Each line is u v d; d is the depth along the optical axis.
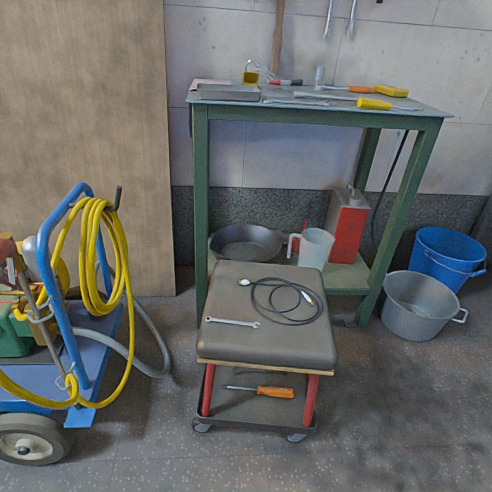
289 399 0.940
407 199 1.006
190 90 0.912
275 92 0.971
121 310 1.077
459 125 1.288
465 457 0.923
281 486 0.837
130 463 0.857
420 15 1.075
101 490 0.803
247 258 1.299
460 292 1.535
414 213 1.492
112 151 1.100
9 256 0.489
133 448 0.888
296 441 0.915
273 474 0.858
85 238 0.683
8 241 0.447
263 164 1.324
